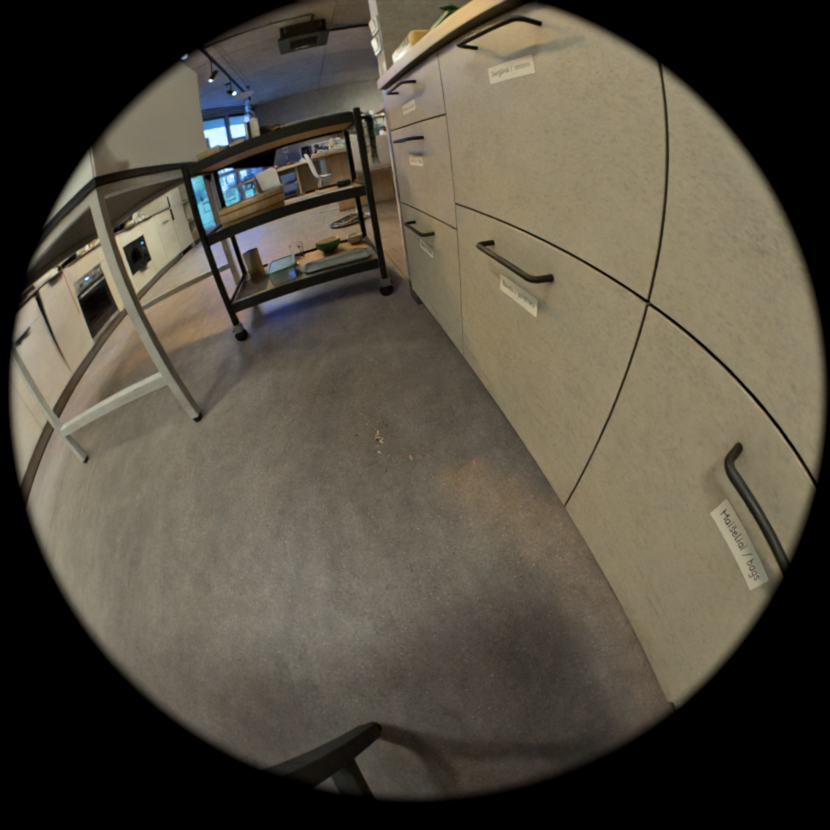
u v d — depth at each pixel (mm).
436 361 1010
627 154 180
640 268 234
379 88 635
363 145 917
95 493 706
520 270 393
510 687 360
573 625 426
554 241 347
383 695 372
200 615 468
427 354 1040
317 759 133
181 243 3591
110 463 816
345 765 155
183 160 842
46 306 937
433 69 382
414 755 266
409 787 200
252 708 318
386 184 3154
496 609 483
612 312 296
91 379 1398
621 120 160
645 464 296
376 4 400
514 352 560
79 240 734
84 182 297
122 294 575
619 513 357
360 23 1924
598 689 308
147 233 2564
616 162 198
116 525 620
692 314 191
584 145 222
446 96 403
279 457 797
